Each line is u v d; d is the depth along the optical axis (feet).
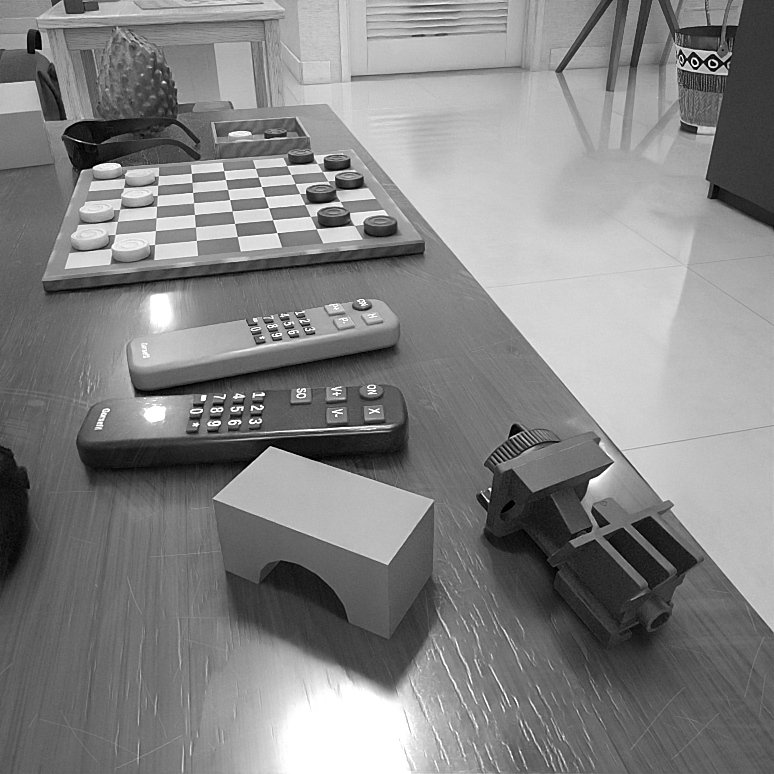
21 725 0.866
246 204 2.314
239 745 0.841
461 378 1.502
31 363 1.577
